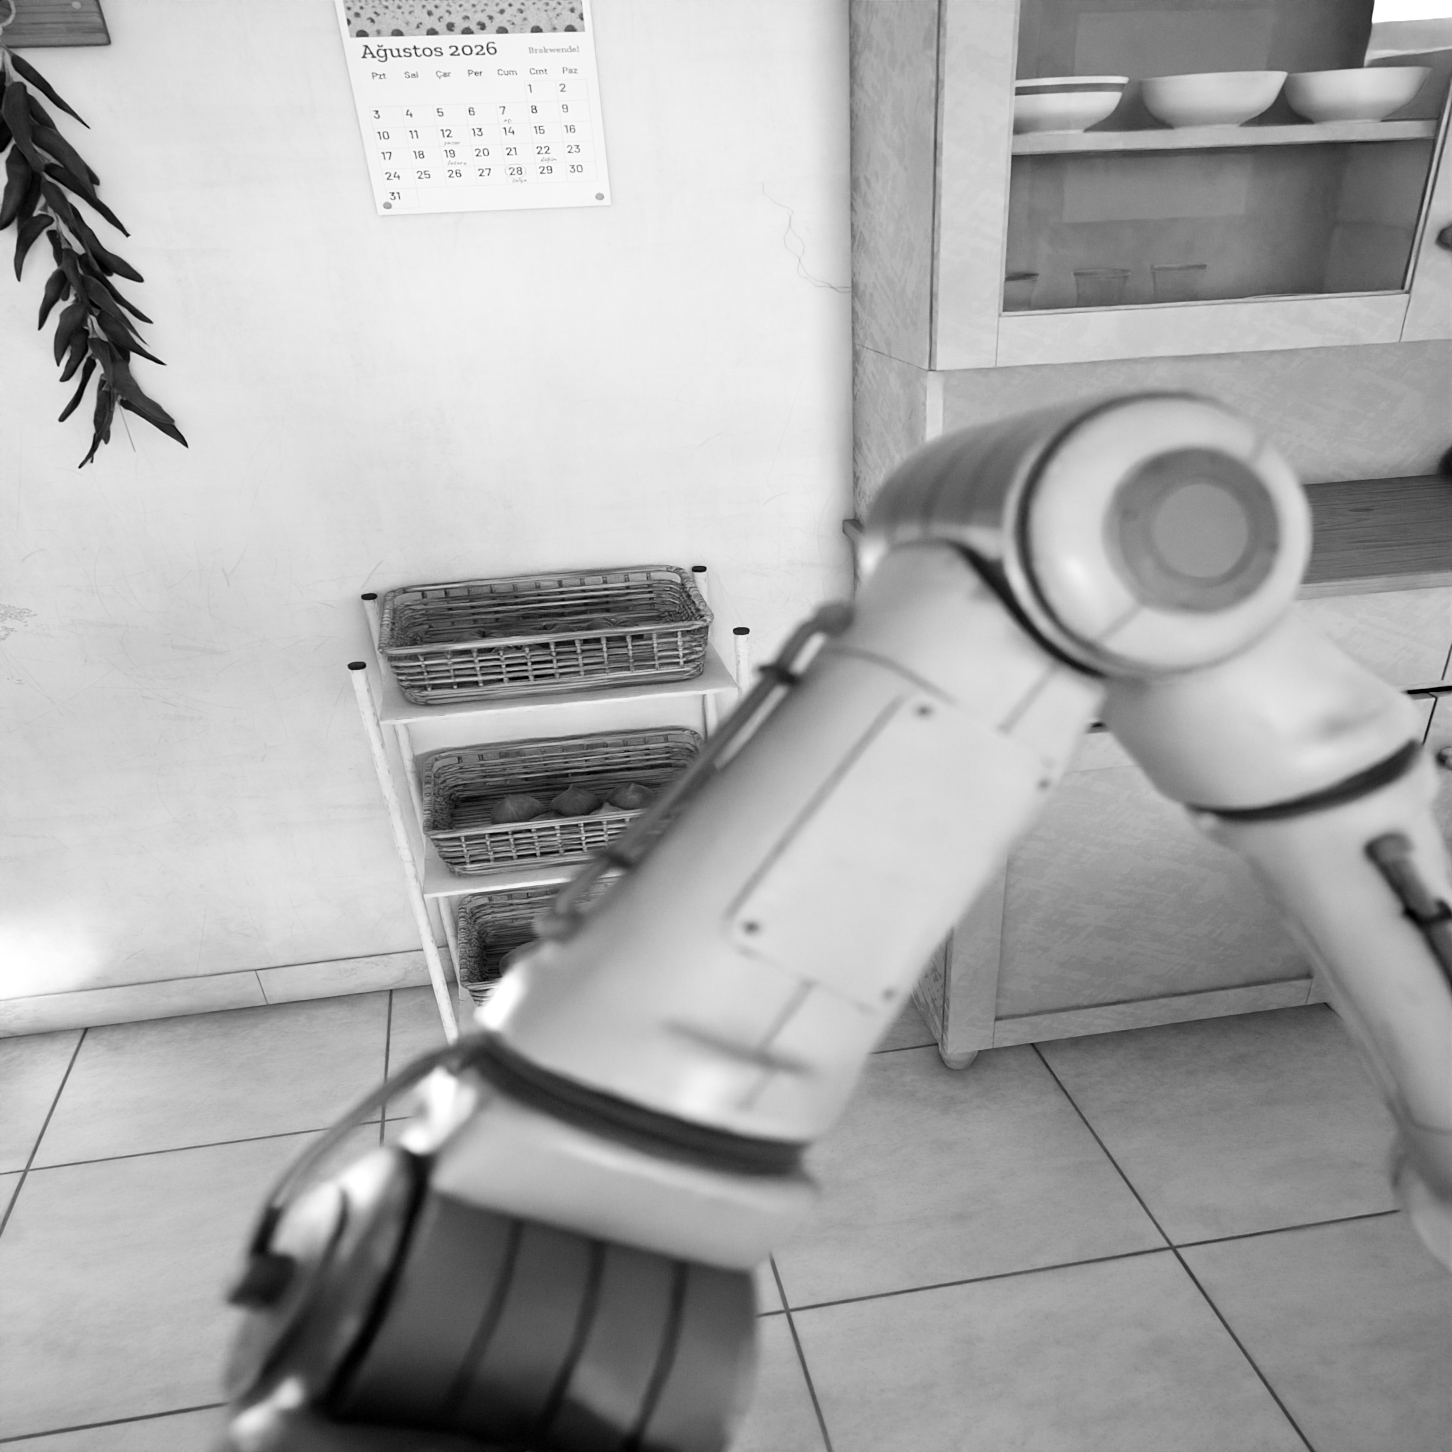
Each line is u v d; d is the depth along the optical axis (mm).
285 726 1710
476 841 1547
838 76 1390
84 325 1351
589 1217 288
